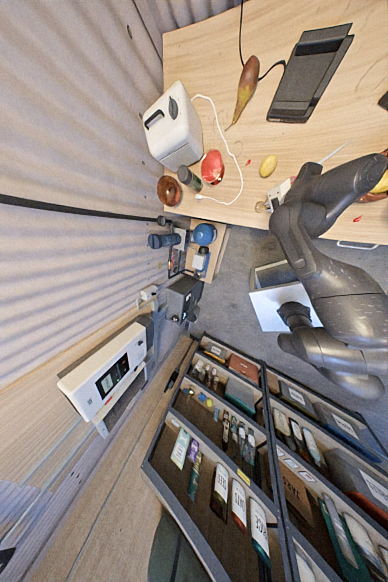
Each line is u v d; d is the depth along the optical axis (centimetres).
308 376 194.5
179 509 108.2
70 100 45.2
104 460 144.7
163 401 185.5
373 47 45.9
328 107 50.6
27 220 43.8
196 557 107.9
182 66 62.2
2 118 37.6
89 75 47.5
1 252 41.6
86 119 49.2
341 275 30.0
